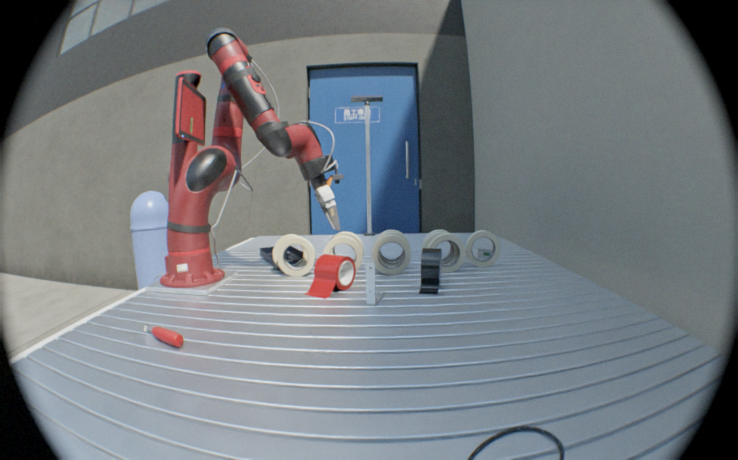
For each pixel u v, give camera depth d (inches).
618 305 24.98
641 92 29.31
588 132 44.32
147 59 109.55
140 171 117.00
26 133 114.23
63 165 117.01
